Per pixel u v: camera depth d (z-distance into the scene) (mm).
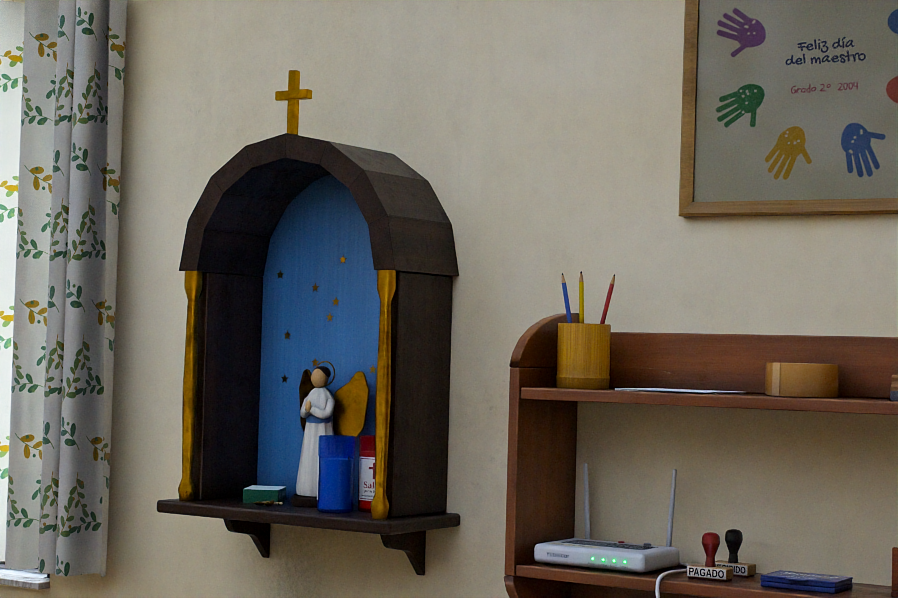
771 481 2591
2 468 3425
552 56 2832
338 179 2824
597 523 2750
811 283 2569
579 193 2793
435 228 2879
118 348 3340
